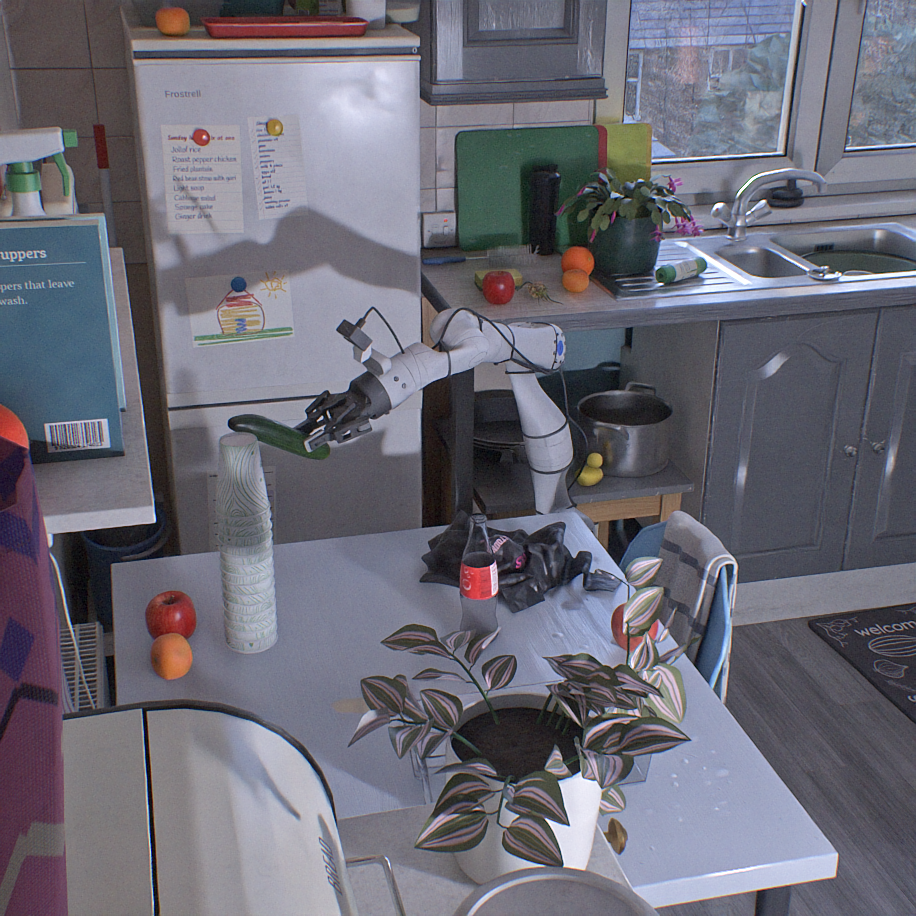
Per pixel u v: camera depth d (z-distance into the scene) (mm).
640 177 3521
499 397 3682
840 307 3141
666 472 3303
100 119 3144
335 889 1110
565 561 2227
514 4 2967
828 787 2903
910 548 3505
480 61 2995
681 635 2202
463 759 1243
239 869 1039
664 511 3282
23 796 383
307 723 1832
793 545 3419
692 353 3270
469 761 1196
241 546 1919
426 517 3732
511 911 1085
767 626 3501
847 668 3327
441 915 1223
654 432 3237
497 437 3432
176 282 2693
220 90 2568
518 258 3288
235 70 2561
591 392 3777
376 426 2931
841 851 2721
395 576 2209
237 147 2617
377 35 2635
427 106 3327
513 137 3395
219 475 1895
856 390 3265
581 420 3294
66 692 1443
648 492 3222
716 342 3134
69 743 1160
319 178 2682
